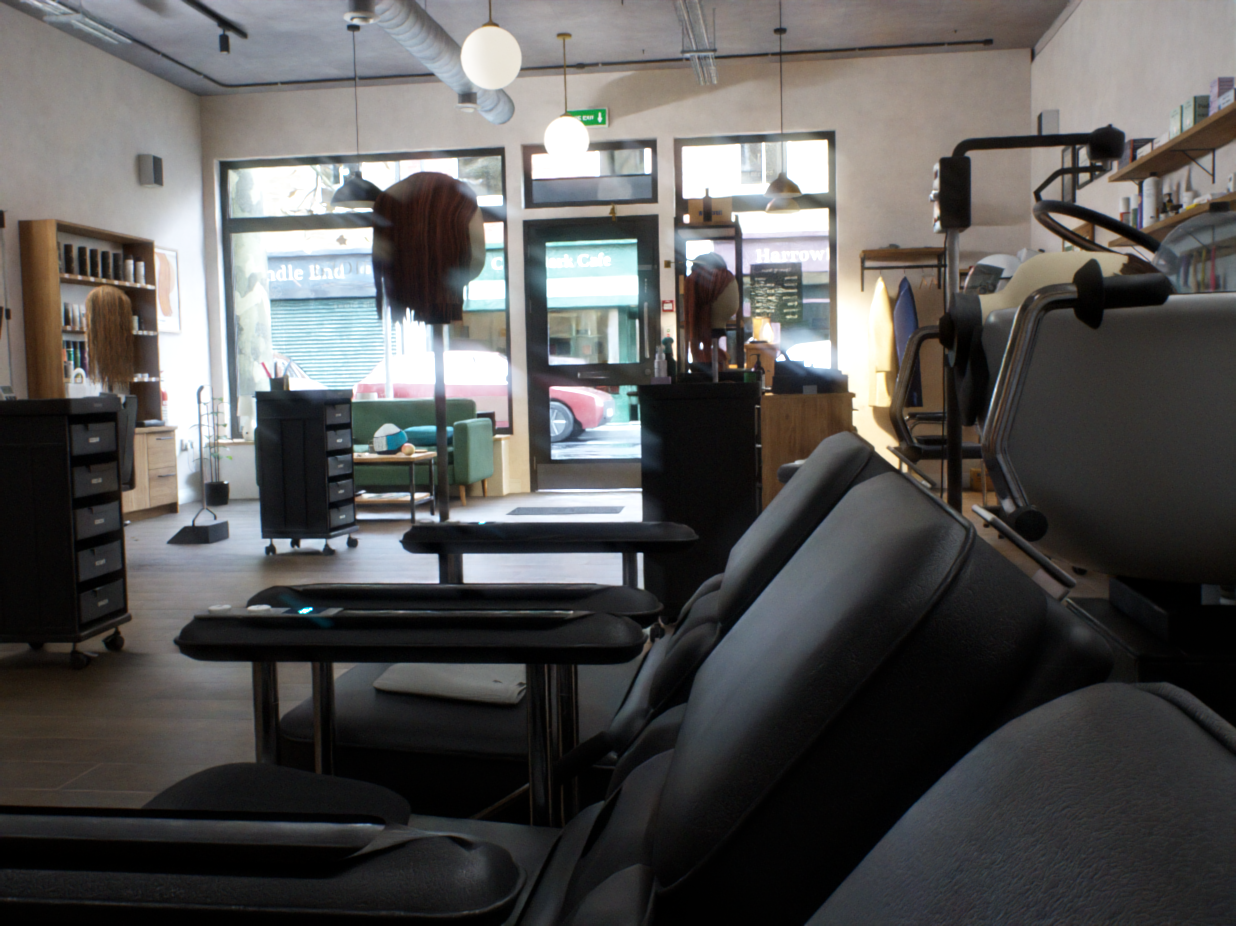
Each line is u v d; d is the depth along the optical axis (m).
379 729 1.443
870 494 0.918
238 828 0.634
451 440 8.936
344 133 9.710
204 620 1.228
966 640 0.631
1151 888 0.217
